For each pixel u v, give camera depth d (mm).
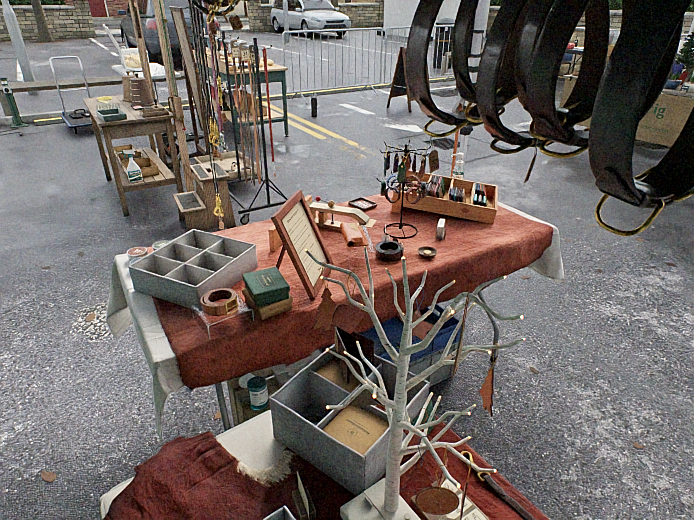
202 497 979
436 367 744
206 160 4824
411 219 2175
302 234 1637
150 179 4015
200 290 1516
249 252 1719
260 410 1759
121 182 3855
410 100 7396
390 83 9089
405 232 2057
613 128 399
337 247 1935
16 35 8051
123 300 1929
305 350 1588
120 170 4212
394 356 750
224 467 1040
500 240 1983
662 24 360
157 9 3467
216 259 1714
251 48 3341
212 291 1495
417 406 1069
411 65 597
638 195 422
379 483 973
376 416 1033
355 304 723
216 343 1412
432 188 2190
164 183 4049
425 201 2169
